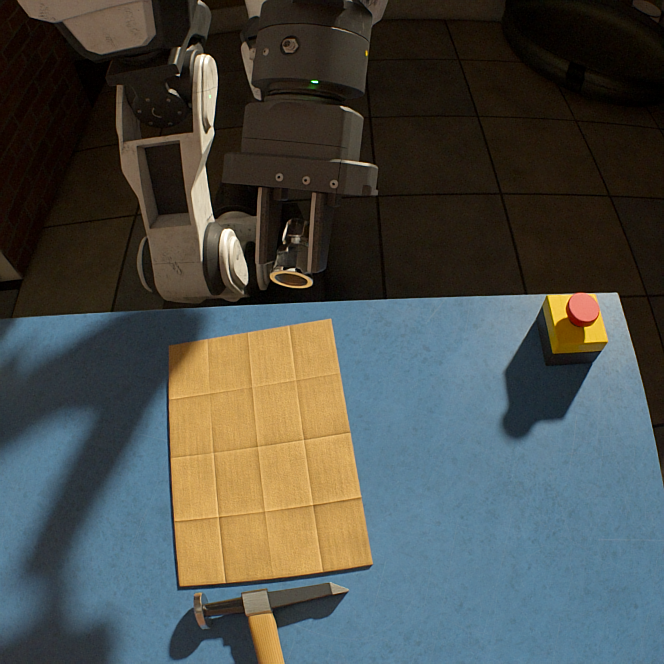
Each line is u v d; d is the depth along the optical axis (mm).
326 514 553
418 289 1663
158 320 691
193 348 662
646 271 1654
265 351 655
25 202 1788
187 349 662
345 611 503
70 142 2113
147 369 655
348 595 511
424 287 1666
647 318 1564
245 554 534
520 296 678
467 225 1781
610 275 1653
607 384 609
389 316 674
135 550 541
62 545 543
